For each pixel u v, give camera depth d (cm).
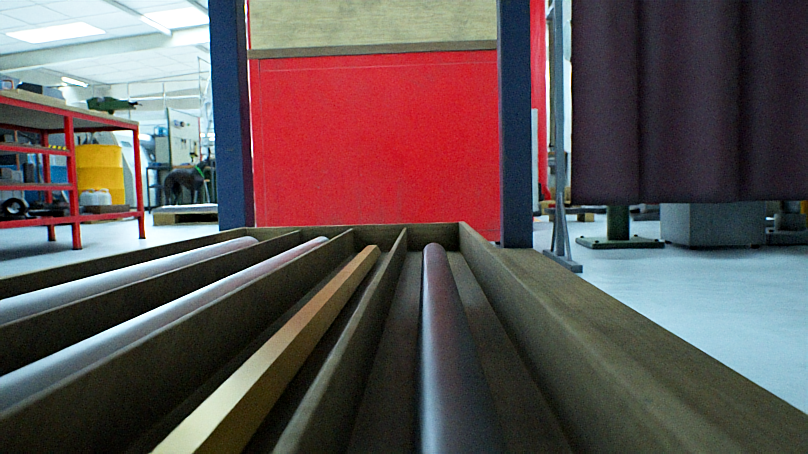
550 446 19.8
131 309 35.9
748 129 209.2
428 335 25.5
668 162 208.1
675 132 204.8
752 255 214.8
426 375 20.3
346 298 42.3
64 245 352.2
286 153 220.9
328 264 62.7
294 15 216.6
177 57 1866.7
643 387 13.5
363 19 215.5
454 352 21.9
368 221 221.5
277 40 217.6
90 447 17.9
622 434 14.1
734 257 210.7
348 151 219.7
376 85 217.2
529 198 89.0
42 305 31.7
